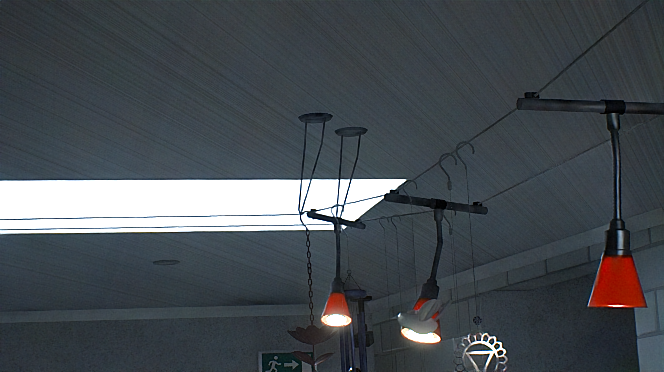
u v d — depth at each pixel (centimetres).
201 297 529.6
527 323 493.1
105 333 549.3
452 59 240.3
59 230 381.5
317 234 406.0
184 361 553.8
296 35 222.9
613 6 216.9
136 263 441.2
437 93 261.4
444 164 322.2
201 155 300.8
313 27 219.4
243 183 395.6
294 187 398.6
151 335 553.0
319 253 440.5
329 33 222.7
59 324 546.1
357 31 222.5
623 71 253.3
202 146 292.9
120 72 237.7
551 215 395.1
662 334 393.7
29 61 229.1
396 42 229.2
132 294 511.4
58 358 543.3
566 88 262.7
